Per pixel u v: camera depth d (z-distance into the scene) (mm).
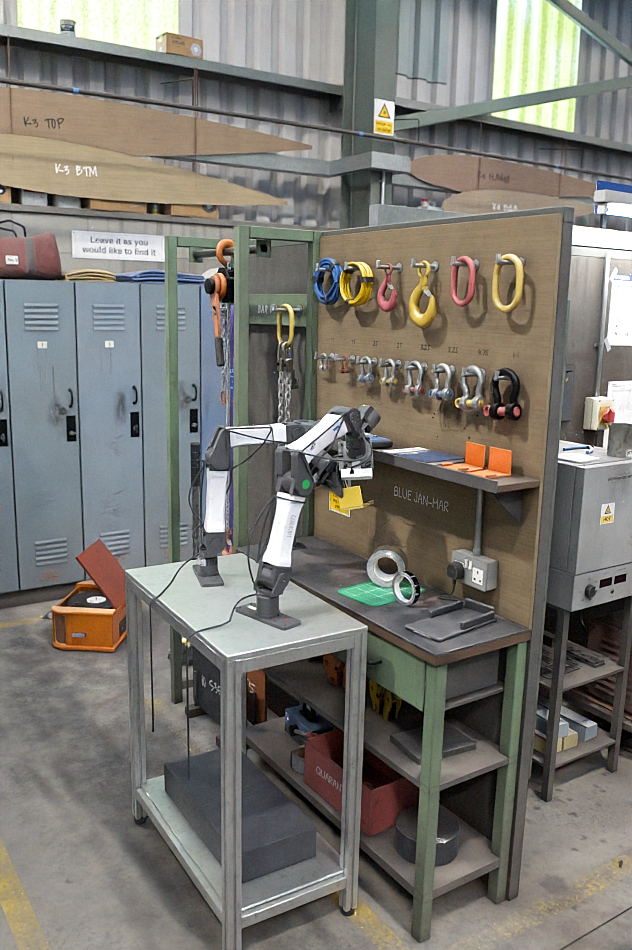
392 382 2611
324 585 2612
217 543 2555
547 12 6978
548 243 2100
